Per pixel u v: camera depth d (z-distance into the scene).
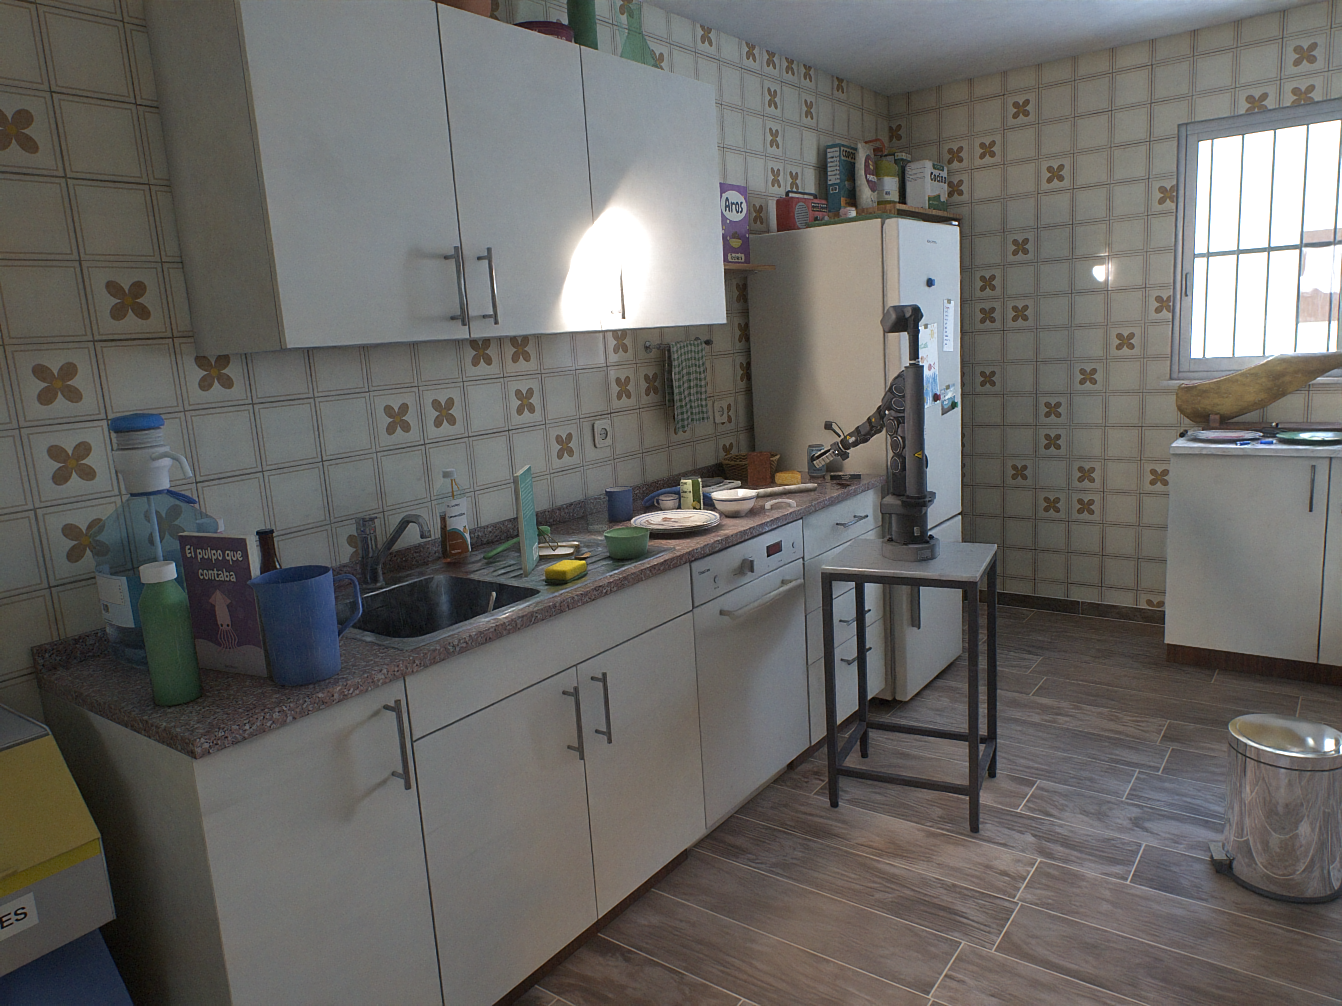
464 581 2.229
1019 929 2.205
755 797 2.904
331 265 1.792
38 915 1.368
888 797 2.851
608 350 2.973
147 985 1.674
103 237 1.781
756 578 2.671
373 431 2.289
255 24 1.646
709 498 2.841
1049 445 4.358
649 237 2.563
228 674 1.648
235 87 1.674
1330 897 2.227
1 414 1.665
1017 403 4.411
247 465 2.036
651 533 2.578
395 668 1.648
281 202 1.703
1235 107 3.694
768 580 2.717
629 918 2.344
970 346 4.495
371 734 1.641
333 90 1.774
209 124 1.746
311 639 1.562
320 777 1.564
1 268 1.652
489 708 1.862
